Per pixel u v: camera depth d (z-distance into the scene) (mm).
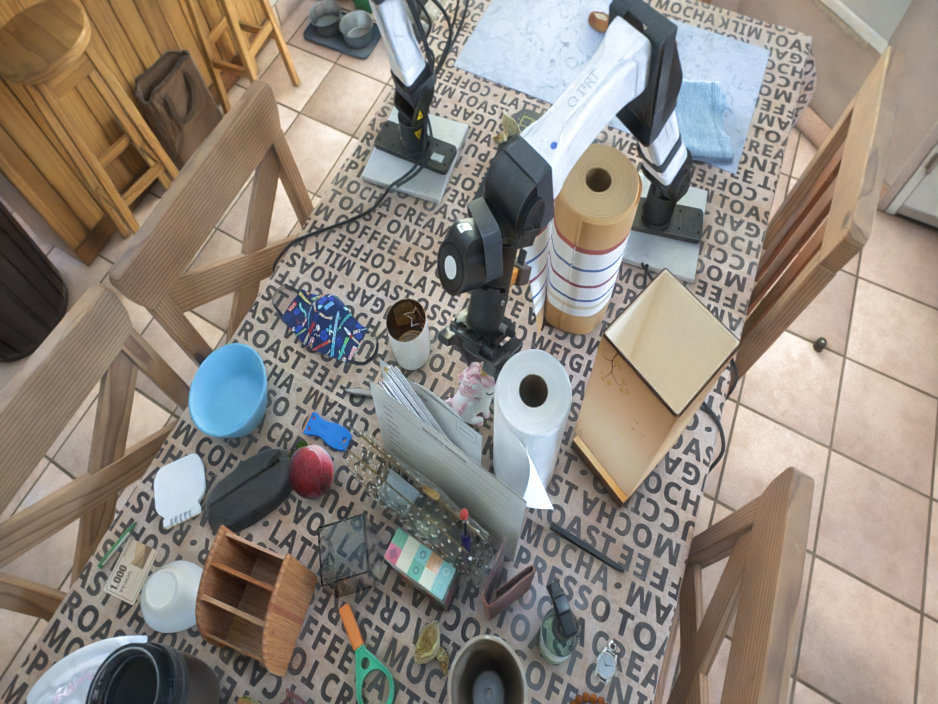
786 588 604
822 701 1391
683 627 854
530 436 637
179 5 2093
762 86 1136
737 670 625
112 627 774
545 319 939
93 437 894
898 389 1714
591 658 728
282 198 2160
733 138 1081
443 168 1057
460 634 748
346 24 2512
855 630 1451
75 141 1633
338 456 859
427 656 699
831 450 1650
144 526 829
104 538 824
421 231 1029
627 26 581
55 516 860
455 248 586
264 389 838
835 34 1912
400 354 872
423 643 736
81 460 1757
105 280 2042
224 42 2332
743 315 921
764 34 1197
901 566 1509
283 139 1067
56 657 761
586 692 704
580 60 1194
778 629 587
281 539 812
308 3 2653
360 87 2395
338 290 985
